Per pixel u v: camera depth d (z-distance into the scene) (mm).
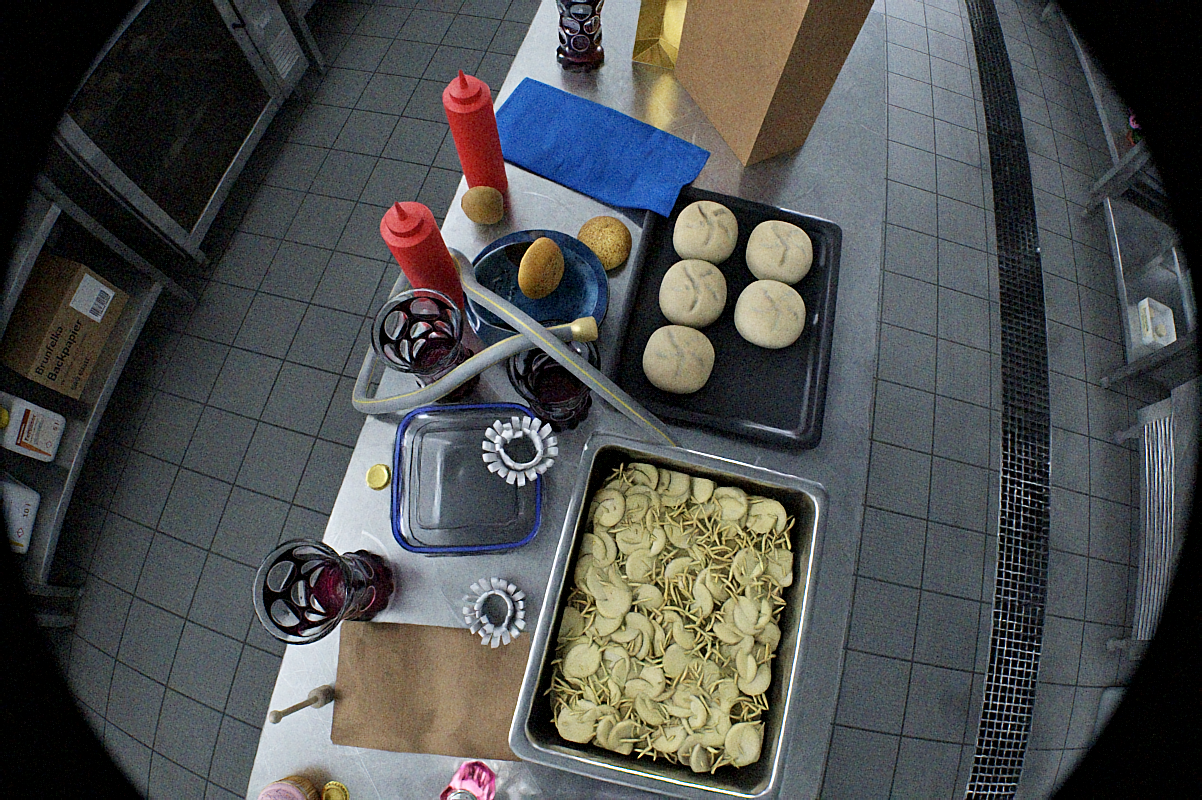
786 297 632
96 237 1185
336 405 1530
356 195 1752
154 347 1572
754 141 694
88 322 1283
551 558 578
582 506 535
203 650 1312
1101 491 1500
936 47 2073
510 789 507
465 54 1962
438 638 546
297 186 1762
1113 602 1393
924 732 1293
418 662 540
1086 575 1420
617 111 762
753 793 459
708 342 623
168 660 1297
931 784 1250
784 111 673
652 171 733
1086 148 1947
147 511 1418
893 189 1816
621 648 509
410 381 635
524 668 537
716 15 634
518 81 783
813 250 701
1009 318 1676
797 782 513
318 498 1448
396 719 515
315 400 1533
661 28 746
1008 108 1985
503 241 651
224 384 1541
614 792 509
